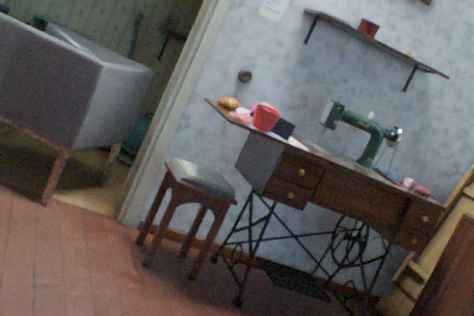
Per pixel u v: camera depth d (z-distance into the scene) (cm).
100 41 454.0
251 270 333.3
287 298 316.9
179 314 247.0
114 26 453.7
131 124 344.5
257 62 309.9
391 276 370.8
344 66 323.4
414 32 328.9
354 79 327.1
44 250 248.6
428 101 343.3
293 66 315.7
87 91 281.7
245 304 285.7
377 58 327.3
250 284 312.8
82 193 332.1
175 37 438.0
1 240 240.6
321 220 346.3
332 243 320.3
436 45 334.7
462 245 298.9
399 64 331.9
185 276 286.1
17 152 349.6
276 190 269.0
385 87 333.5
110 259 267.9
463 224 302.9
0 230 248.3
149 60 467.7
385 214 292.5
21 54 287.0
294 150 265.4
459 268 295.6
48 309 208.3
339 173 279.3
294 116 323.8
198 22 311.0
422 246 299.3
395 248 365.7
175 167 283.0
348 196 284.1
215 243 331.4
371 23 306.7
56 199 307.2
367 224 307.6
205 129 312.4
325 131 331.2
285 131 267.0
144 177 309.7
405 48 330.2
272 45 309.5
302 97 321.9
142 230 295.5
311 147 287.7
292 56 314.0
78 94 282.6
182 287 273.0
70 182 340.5
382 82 332.2
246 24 302.8
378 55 327.0
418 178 356.1
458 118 351.9
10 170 317.6
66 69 283.0
